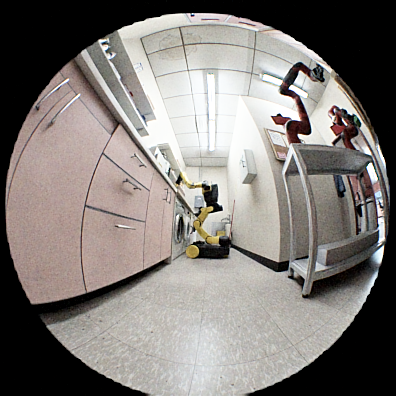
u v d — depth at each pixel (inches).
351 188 23.18
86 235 10.18
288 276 22.74
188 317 12.75
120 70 12.13
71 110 3.62
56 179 5.19
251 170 55.81
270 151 41.76
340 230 26.42
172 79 47.07
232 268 42.04
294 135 21.92
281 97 45.58
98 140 10.68
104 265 12.63
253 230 60.45
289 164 24.39
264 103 53.82
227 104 70.32
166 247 42.34
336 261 9.33
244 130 67.13
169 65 33.47
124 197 19.33
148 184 28.71
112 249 15.29
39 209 2.93
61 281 3.87
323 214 31.39
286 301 12.25
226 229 117.52
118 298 13.39
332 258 10.43
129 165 19.90
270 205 41.93
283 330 5.39
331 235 27.76
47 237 3.76
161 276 30.58
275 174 38.85
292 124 20.89
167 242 43.66
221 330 9.29
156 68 34.20
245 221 76.94
